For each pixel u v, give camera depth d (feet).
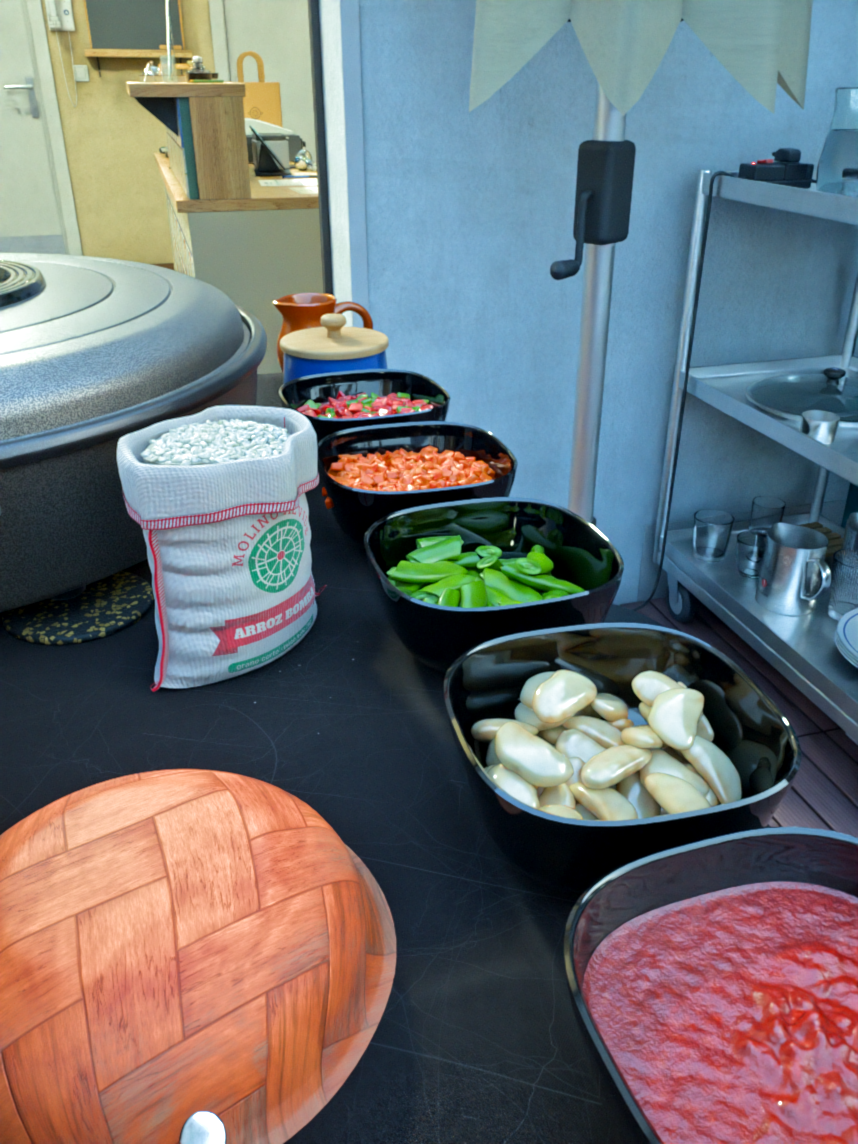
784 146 6.023
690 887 1.199
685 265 6.193
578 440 5.463
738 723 1.527
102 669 1.956
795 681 5.523
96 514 2.038
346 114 5.205
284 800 1.389
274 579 1.864
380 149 5.348
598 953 1.129
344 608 2.182
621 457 6.707
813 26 5.736
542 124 5.539
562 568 2.122
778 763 1.405
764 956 1.125
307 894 1.223
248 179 9.248
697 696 1.532
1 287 2.368
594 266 5.006
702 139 5.851
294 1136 1.093
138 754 1.710
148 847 1.260
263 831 1.291
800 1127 0.942
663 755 1.485
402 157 5.400
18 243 18.229
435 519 2.136
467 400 6.179
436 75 5.260
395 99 5.255
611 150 4.673
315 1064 1.141
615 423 6.570
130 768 1.675
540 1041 1.202
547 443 6.488
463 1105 1.127
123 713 1.820
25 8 16.599
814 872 1.220
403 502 2.206
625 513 6.930
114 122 17.659
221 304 2.567
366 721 1.799
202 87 8.791
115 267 2.862
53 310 2.293
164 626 1.836
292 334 3.366
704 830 1.259
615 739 1.521
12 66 16.965
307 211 9.533
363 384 3.118
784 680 6.331
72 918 1.154
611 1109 0.967
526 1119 1.112
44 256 3.049
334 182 5.696
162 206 18.514
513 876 1.450
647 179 5.865
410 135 5.360
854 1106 0.955
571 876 1.296
